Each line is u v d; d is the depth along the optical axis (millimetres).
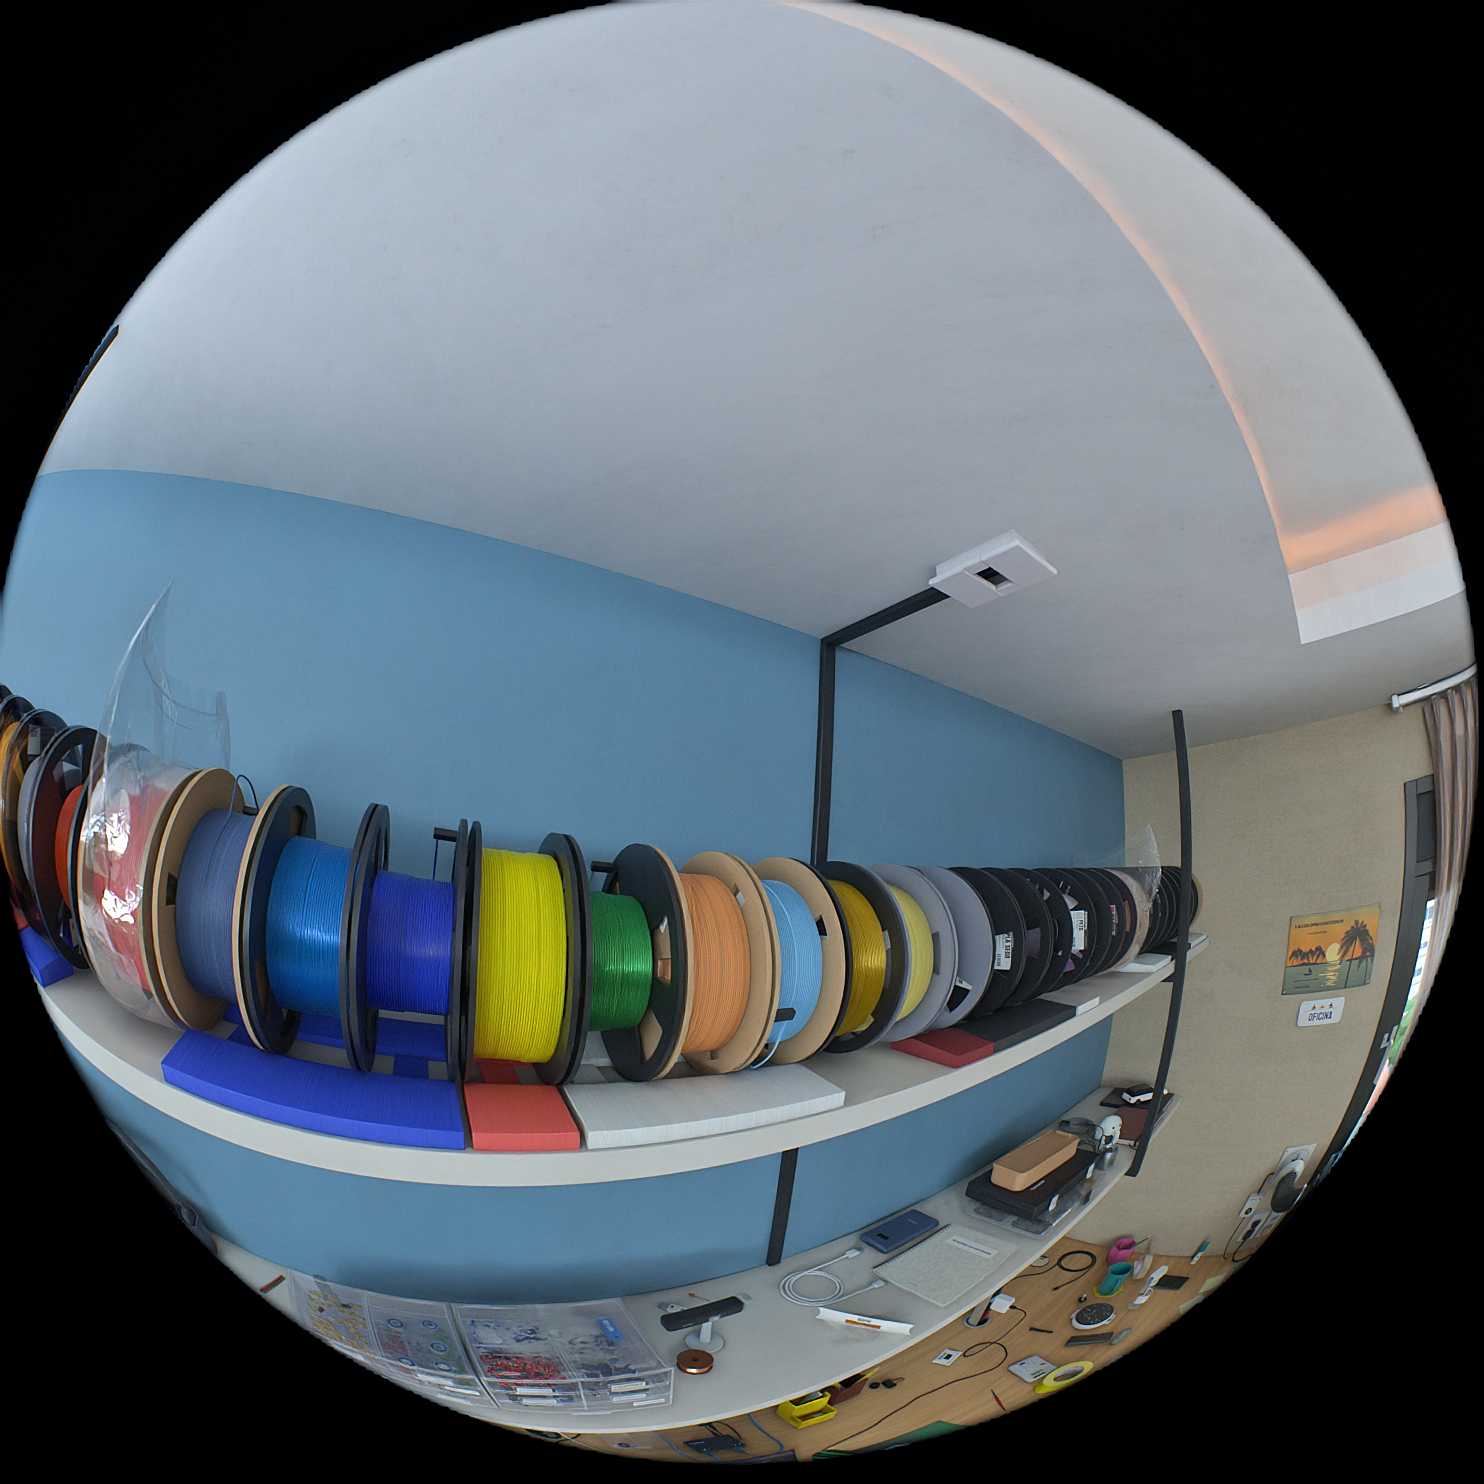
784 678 761
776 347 320
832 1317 403
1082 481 395
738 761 699
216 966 205
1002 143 129
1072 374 287
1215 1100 792
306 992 245
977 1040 468
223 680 397
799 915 434
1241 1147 628
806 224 218
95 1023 107
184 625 372
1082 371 281
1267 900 881
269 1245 219
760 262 250
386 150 119
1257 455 440
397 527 522
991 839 950
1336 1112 360
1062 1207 586
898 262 236
